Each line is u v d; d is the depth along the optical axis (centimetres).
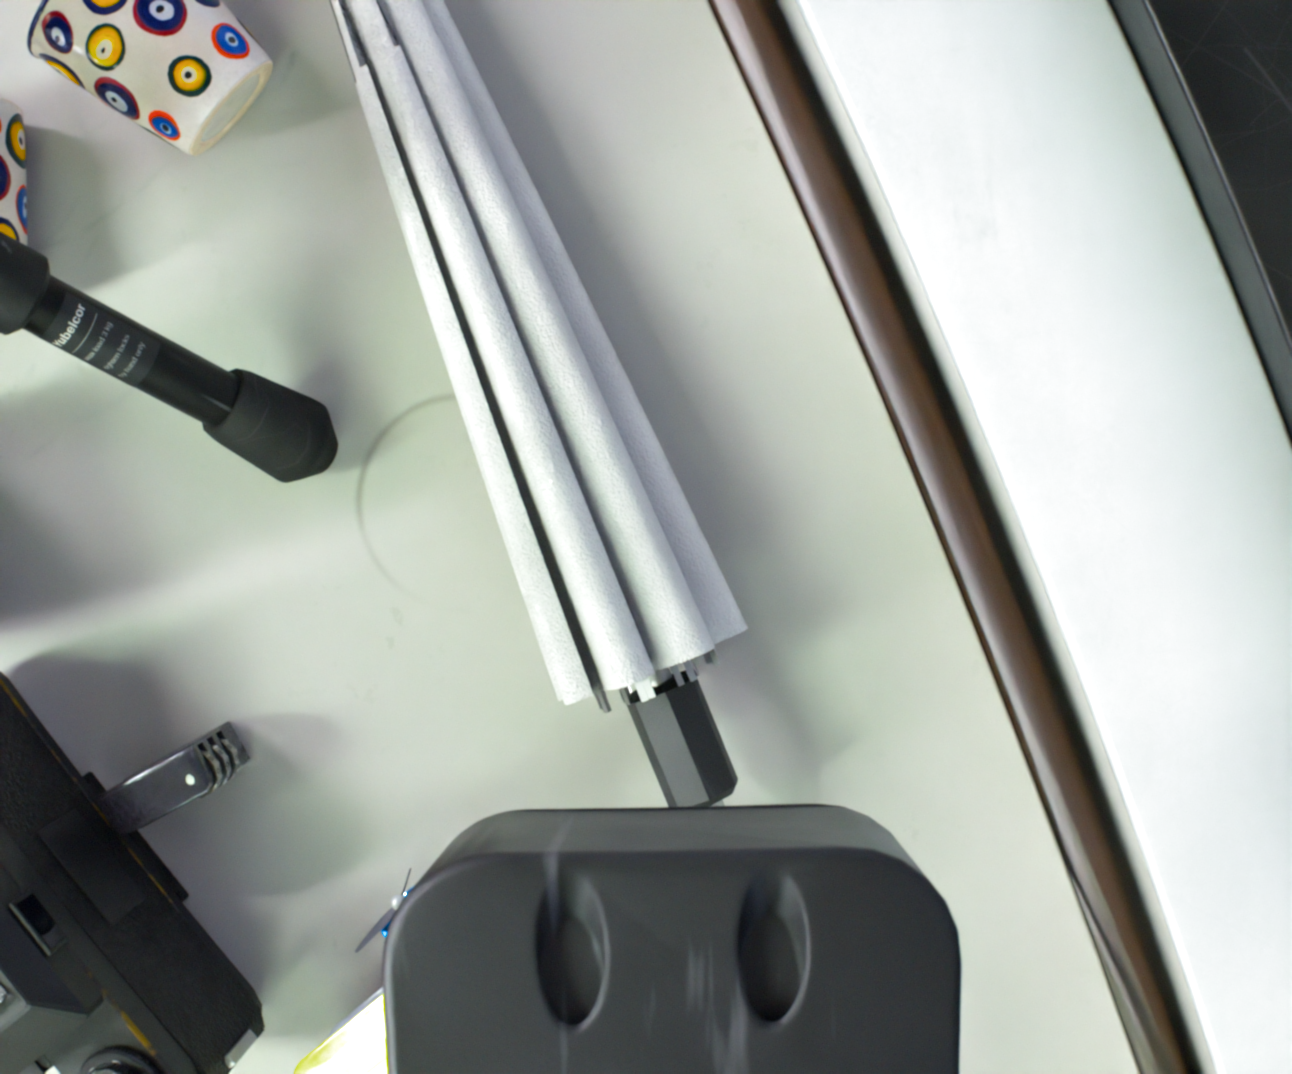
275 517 46.4
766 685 45.4
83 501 47.0
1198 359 39.1
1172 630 39.9
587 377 41.2
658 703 42.4
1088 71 38.5
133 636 47.3
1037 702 67.3
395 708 46.6
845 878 12.5
